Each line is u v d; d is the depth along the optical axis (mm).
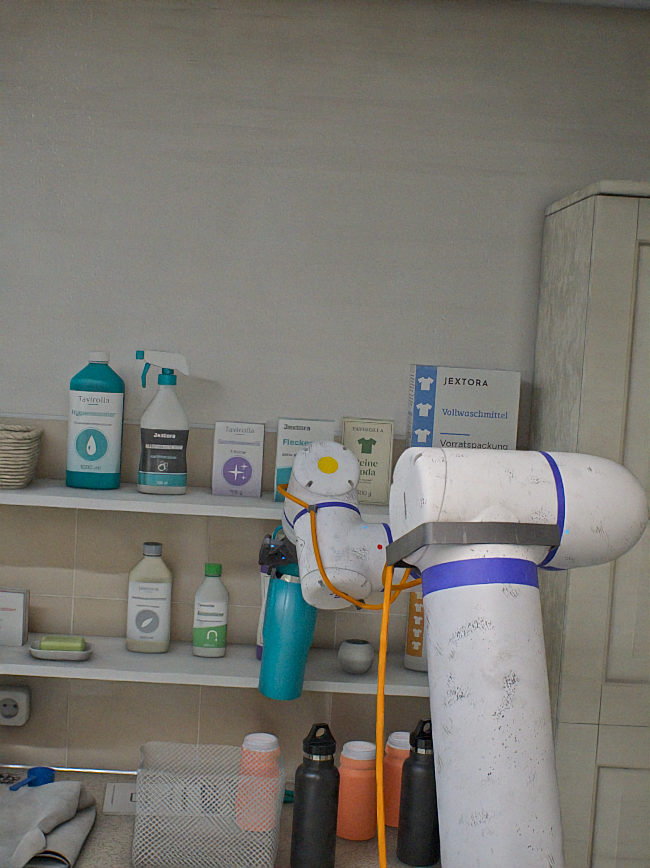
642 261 2057
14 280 2482
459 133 2475
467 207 2486
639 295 2061
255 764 2246
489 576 1274
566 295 2233
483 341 2507
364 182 2479
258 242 2484
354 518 1898
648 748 2110
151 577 2414
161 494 2374
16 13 2443
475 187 2484
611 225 2044
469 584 1275
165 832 2265
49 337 2491
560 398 2235
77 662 2333
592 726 2105
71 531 2520
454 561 1287
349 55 2460
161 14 2448
